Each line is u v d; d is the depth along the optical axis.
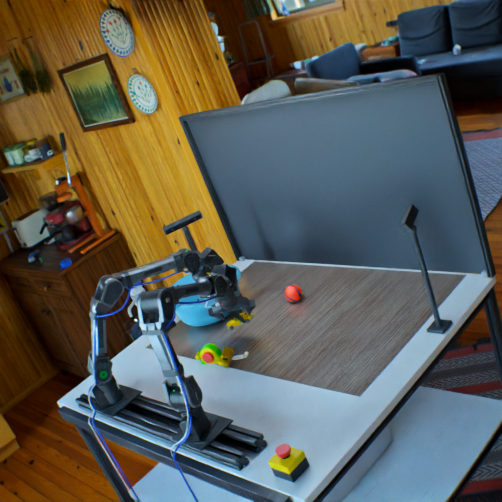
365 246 2.600
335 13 8.222
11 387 4.347
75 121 3.546
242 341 2.485
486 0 6.528
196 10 2.986
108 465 2.685
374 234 2.537
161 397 2.339
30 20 3.333
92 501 3.190
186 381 1.914
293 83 8.520
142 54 2.896
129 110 3.140
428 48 7.118
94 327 2.236
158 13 2.854
